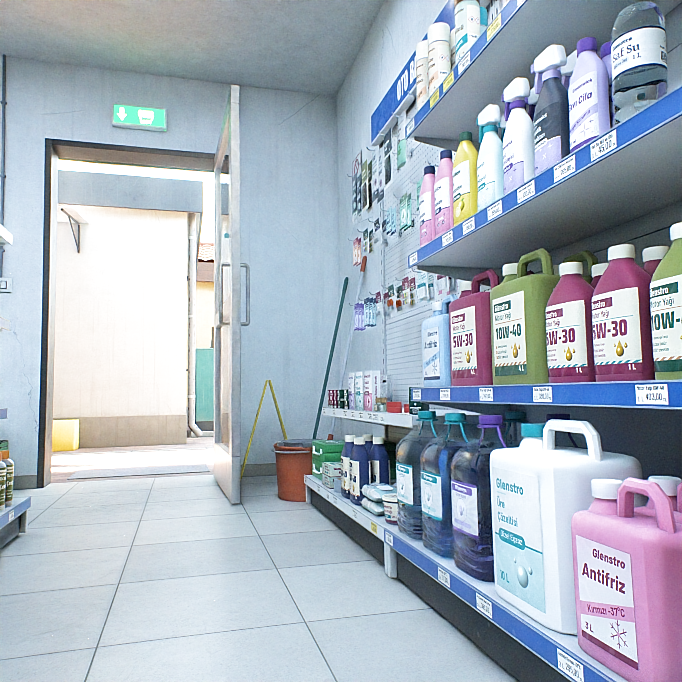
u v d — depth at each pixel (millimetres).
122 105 3880
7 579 1827
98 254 6570
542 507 1024
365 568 1851
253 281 4037
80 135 3845
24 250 3709
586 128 1071
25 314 3680
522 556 1078
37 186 3758
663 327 892
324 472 2580
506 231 1457
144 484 3681
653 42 969
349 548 2089
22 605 1596
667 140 946
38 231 3737
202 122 4042
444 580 1343
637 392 910
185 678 1164
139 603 1583
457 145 1896
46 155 3786
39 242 3733
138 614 1505
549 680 1016
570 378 1104
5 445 3459
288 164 4165
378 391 2268
